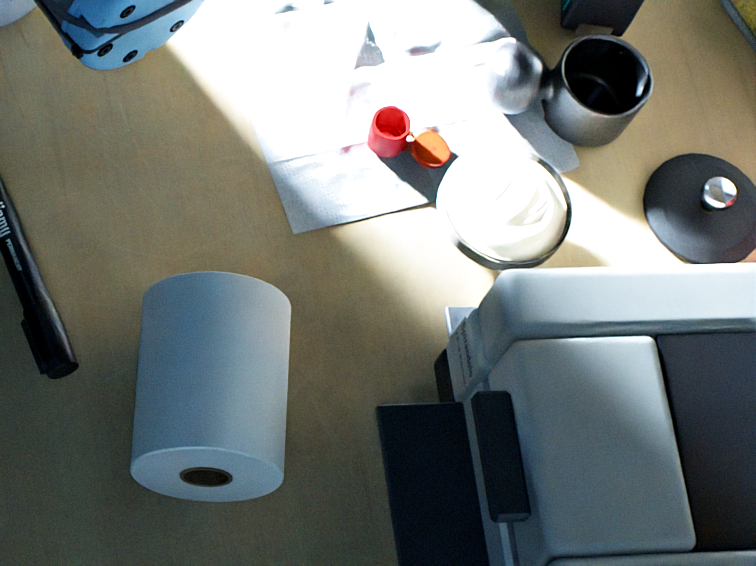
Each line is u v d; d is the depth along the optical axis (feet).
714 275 3.446
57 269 3.792
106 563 3.581
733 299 3.432
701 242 3.956
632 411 3.326
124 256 3.820
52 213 3.837
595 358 3.356
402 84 4.040
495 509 3.279
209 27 4.041
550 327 3.371
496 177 3.846
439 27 4.100
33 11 4.005
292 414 3.736
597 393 3.331
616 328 3.388
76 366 3.678
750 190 4.021
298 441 3.717
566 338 3.375
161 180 3.893
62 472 3.637
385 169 3.960
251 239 3.867
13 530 3.583
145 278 3.808
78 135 3.909
